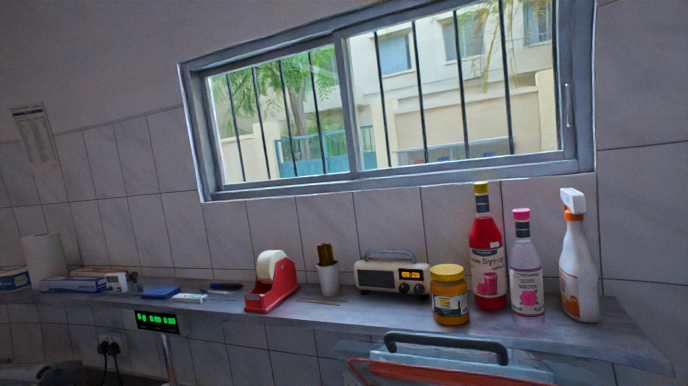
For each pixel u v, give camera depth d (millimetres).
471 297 950
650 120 791
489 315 844
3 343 2053
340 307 990
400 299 993
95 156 1559
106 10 1389
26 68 1626
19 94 1679
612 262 855
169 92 1329
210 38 1217
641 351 671
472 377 582
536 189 894
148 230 1495
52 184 1714
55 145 1656
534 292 757
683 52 765
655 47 775
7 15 1591
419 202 1017
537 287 756
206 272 1398
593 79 815
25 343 1994
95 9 1410
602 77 808
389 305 964
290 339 1283
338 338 1200
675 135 782
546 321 785
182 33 1262
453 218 987
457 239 991
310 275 1206
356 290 1094
